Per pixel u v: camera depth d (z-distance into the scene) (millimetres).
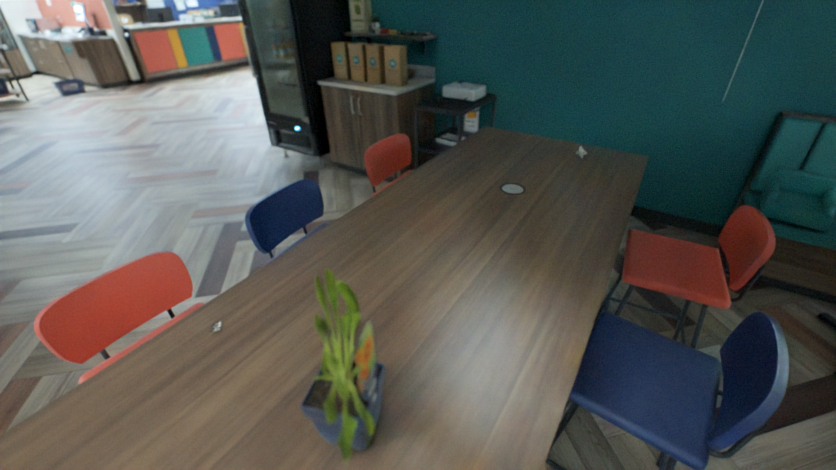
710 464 1507
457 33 3236
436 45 3388
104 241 2887
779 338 924
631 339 1234
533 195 1515
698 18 2364
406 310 984
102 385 794
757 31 2247
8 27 7918
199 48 8377
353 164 3785
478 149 1939
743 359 1009
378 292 1042
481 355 862
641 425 989
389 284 1070
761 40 2255
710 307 2258
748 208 1496
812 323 2138
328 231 1301
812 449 1545
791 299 2307
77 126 5371
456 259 1165
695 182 2801
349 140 3658
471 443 693
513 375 816
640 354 1183
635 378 1110
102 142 4787
